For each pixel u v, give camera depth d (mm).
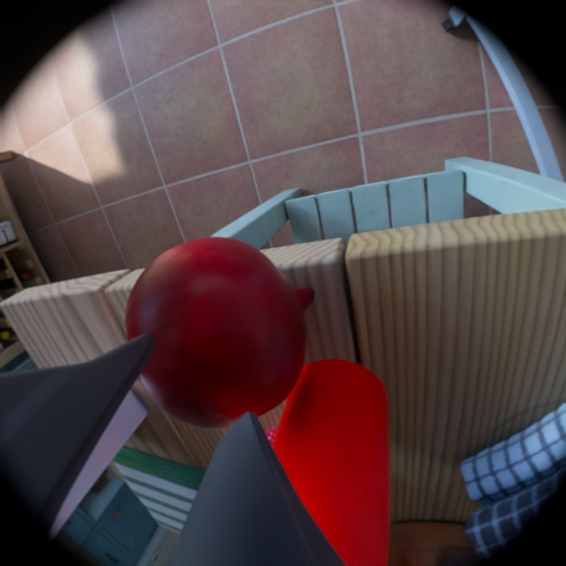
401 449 177
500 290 117
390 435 174
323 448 109
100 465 183
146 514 1753
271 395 96
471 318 126
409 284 127
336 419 121
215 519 53
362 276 131
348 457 107
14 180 1273
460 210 650
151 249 1234
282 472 55
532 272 110
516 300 117
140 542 1653
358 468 104
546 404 135
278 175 952
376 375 155
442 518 204
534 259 107
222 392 87
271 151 922
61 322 214
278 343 91
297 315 102
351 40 721
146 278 94
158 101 933
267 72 814
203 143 965
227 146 950
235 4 739
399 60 714
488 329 126
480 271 116
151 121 973
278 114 864
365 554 81
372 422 126
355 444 112
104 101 979
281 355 92
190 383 84
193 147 981
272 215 684
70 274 1458
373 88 765
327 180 918
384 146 829
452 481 180
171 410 94
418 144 801
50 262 1463
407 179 652
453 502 191
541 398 134
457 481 179
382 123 802
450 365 140
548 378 128
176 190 1074
